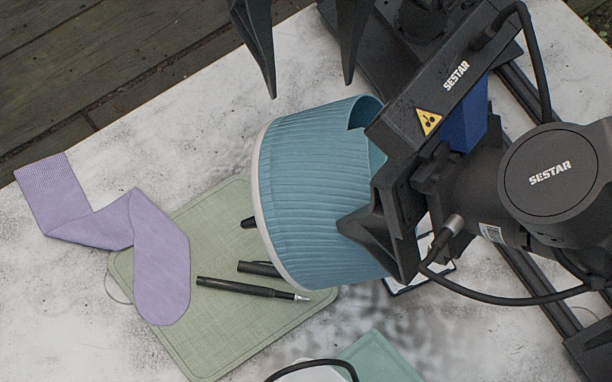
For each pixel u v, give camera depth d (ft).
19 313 3.434
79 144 3.676
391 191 1.779
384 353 3.372
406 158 1.647
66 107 6.565
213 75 3.783
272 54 2.258
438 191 1.805
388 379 3.339
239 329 3.396
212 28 6.790
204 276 3.467
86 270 3.492
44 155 6.435
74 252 3.517
